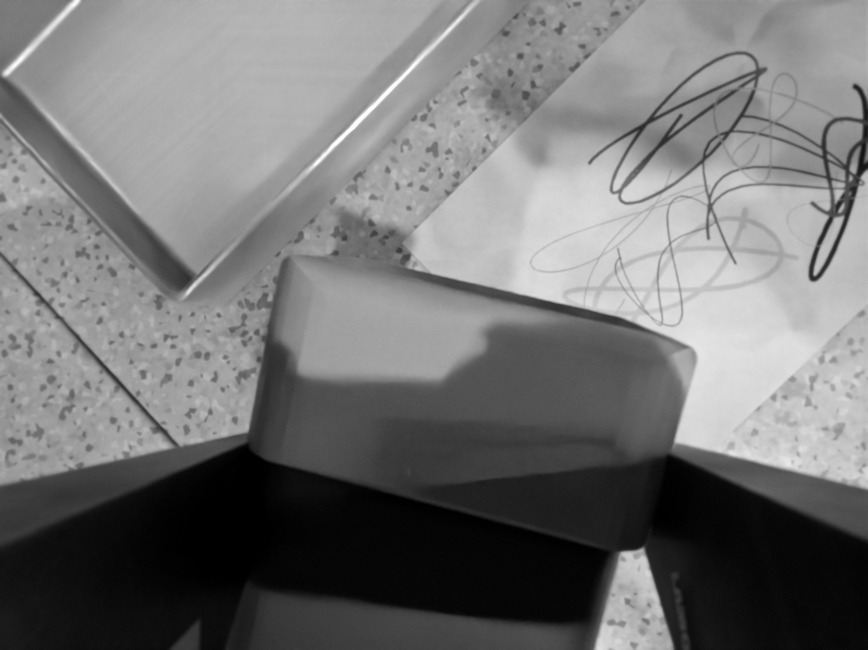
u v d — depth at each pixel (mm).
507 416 106
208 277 256
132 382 302
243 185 294
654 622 279
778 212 280
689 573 98
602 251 286
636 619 279
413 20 290
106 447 302
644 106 287
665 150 285
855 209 278
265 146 294
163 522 83
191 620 92
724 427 279
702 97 285
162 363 301
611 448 104
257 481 122
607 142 288
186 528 90
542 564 111
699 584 94
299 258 110
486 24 272
